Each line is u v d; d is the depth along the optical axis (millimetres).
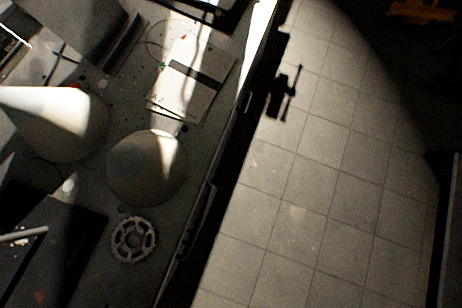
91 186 321
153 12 397
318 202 1243
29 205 304
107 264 300
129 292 295
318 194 1253
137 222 311
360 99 1417
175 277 1097
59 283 287
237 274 1124
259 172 1253
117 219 314
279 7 1529
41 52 362
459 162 1153
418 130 1401
